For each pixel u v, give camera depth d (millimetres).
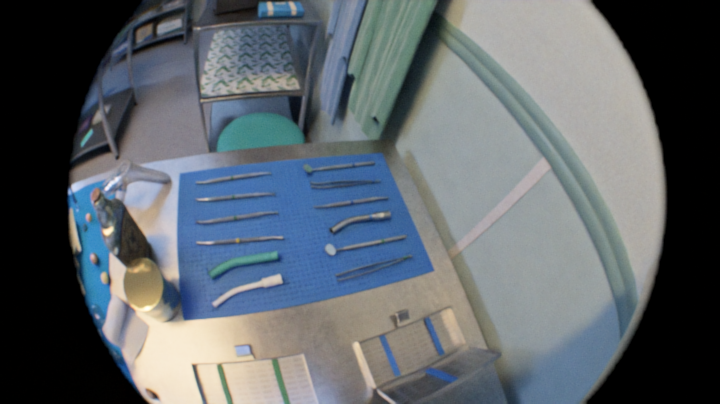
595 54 242
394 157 677
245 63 1322
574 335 326
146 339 298
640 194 220
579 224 333
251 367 345
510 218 467
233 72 1253
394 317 456
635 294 210
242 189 512
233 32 1521
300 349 385
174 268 389
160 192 454
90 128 1146
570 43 280
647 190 205
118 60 1928
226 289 401
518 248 454
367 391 370
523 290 444
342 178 594
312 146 627
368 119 776
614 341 232
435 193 671
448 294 507
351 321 433
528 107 388
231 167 533
